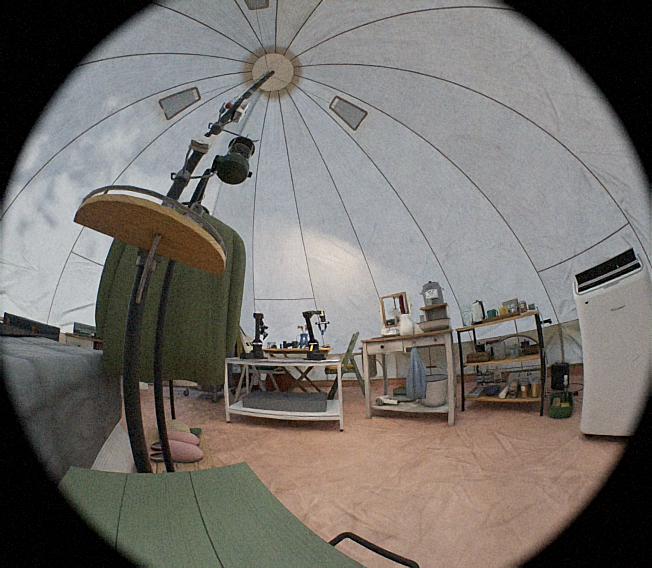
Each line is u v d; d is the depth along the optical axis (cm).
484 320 116.3
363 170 139.8
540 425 48.1
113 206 14.9
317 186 161.1
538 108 27.5
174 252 31.0
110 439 25.1
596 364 23.6
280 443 99.5
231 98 96.8
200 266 38.8
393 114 93.5
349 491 52.5
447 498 35.0
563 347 90.9
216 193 189.3
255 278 216.7
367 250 188.9
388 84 74.3
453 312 187.4
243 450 83.9
